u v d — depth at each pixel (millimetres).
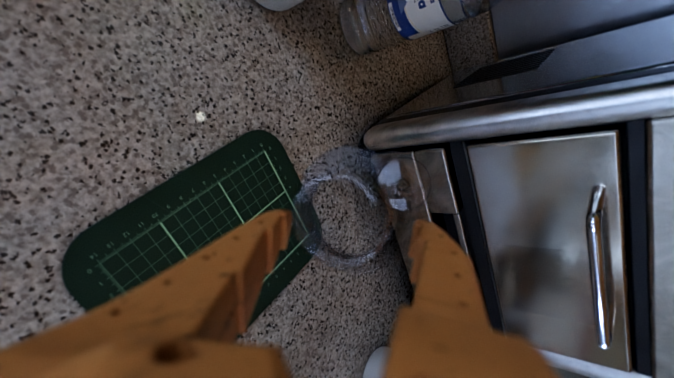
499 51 531
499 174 291
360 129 396
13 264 181
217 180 261
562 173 261
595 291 259
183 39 247
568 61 340
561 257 294
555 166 262
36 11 189
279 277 304
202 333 56
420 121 321
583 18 456
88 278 202
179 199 240
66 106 198
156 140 233
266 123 299
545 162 265
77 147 201
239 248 78
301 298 327
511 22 504
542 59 390
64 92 197
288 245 312
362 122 398
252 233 85
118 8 217
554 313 324
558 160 259
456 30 541
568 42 433
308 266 334
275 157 302
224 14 270
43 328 190
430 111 352
